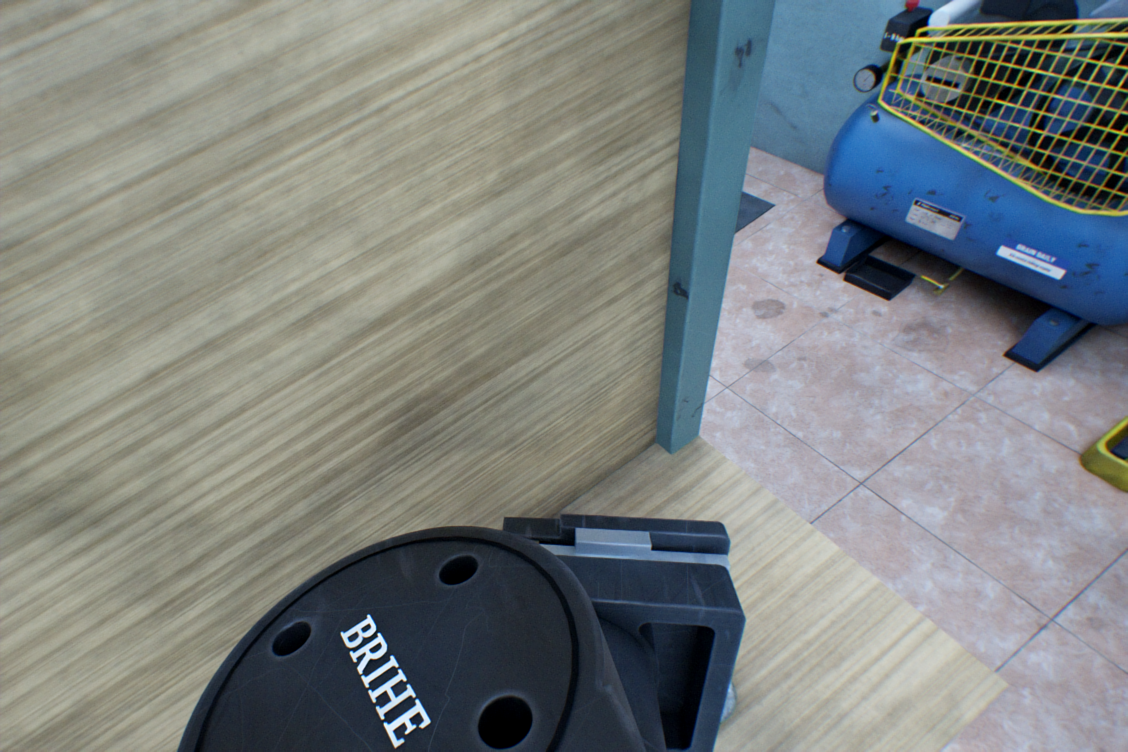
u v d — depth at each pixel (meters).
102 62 0.200
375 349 0.344
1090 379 1.459
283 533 0.400
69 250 0.229
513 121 0.300
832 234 1.783
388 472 0.421
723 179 0.384
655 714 0.158
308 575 0.445
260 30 0.219
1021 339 1.496
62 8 0.187
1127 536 1.240
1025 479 1.351
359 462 0.397
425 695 0.075
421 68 0.259
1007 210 1.354
